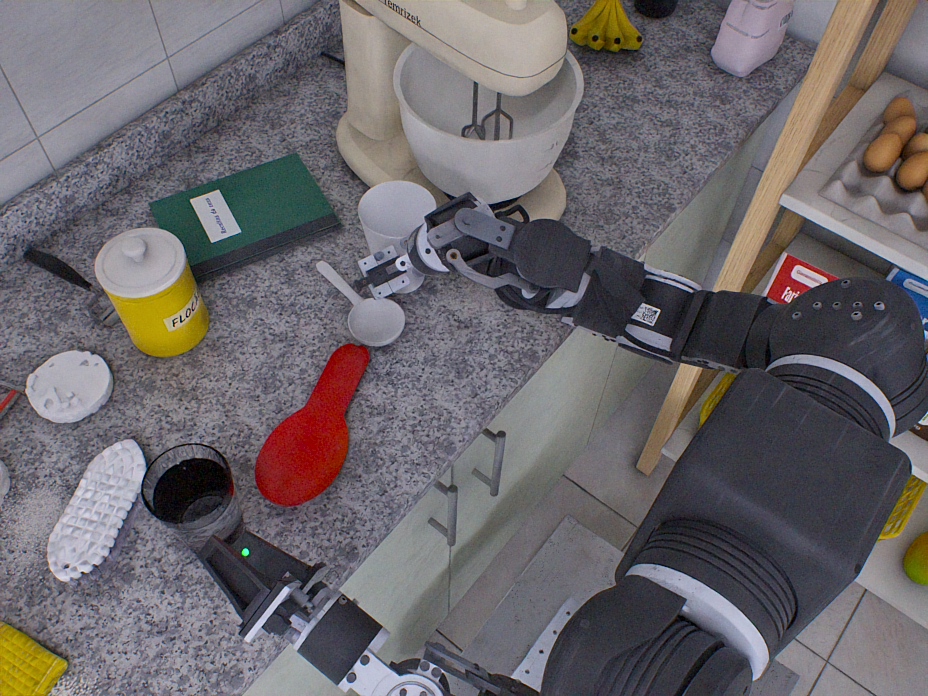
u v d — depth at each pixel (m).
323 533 0.852
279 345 0.980
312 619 0.616
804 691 1.623
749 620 0.478
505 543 1.640
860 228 1.102
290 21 1.208
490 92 1.080
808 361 0.578
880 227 1.103
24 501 0.865
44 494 0.870
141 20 1.017
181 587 0.818
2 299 1.008
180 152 1.154
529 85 0.873
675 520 0.532
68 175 1.031
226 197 1.089
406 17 0.910
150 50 1.051
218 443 0.907
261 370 0.960
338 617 0.632
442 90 1.061
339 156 1.157
